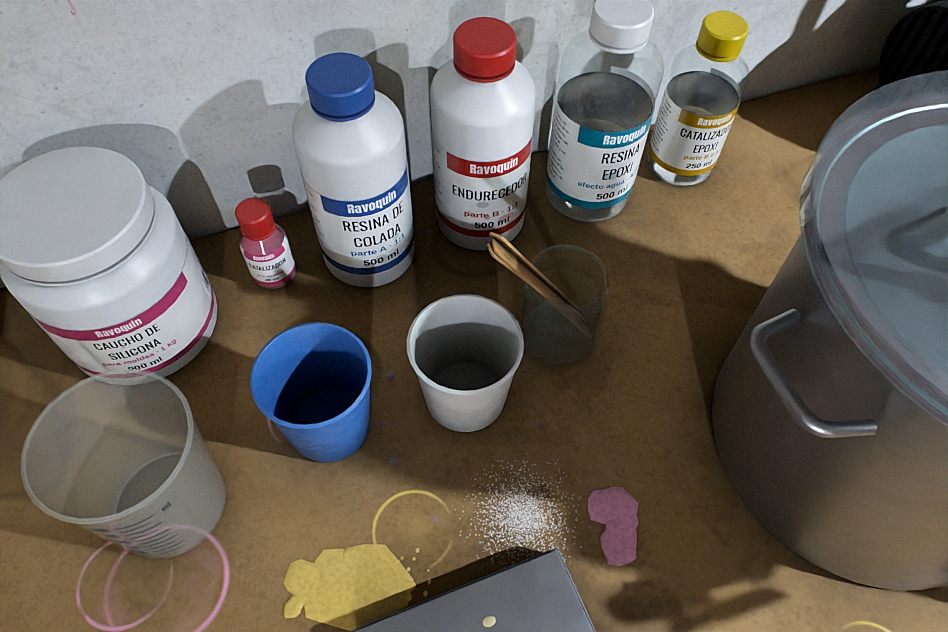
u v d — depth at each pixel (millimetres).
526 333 551
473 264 585
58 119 476
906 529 378
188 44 465
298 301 564
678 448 504
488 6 518
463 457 498
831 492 396
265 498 481
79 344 471
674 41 607
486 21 471
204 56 475
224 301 563
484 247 585
